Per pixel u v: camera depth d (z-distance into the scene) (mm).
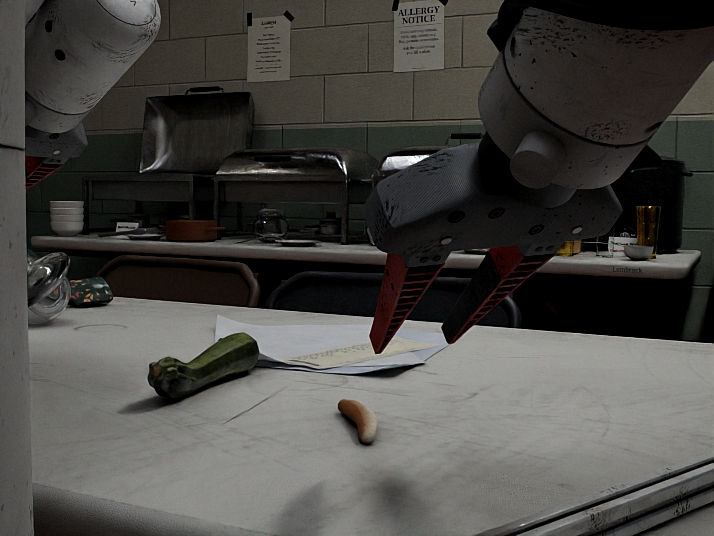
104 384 766
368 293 1467
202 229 3048
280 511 464
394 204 397
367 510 467
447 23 3342
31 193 4336
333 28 3552
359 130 3533
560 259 2448
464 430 632
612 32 301
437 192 391
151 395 727
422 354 930
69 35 587
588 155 345
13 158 151
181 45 3882
